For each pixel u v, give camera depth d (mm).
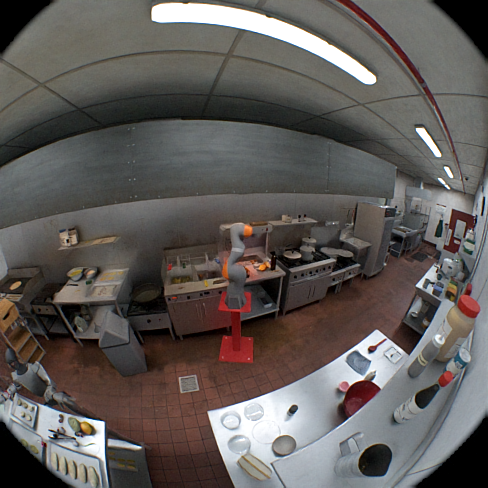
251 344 2174
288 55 646
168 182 1214
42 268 1727
